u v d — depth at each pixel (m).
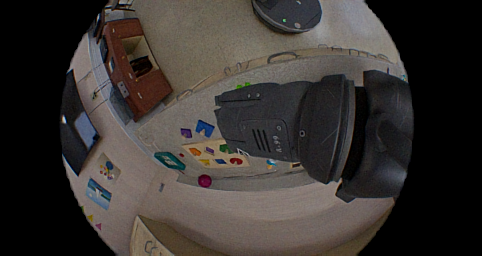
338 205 0.235
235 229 0.385
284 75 0.193
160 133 0.408
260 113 0.069
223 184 0.623
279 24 0.465
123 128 0.717
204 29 0.711
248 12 0.561
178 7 0.471
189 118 0.315
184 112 0.301
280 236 0.273
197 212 0.529
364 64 0.088
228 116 0.094
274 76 0.200
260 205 0.470
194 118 0.312
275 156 0.072
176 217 0.505
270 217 0.389
